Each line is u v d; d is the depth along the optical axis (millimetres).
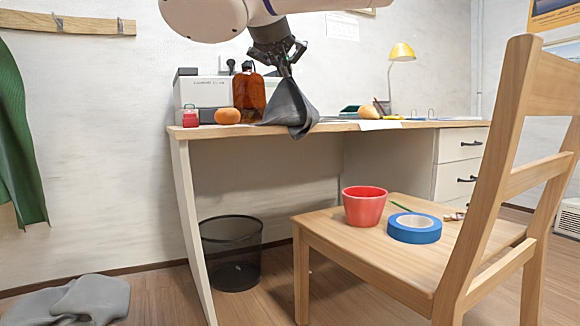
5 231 852
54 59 834
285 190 1316
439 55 1635
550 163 389
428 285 380
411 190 996
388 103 1183
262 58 545
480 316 746
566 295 819
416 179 969
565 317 731
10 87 728
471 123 903
